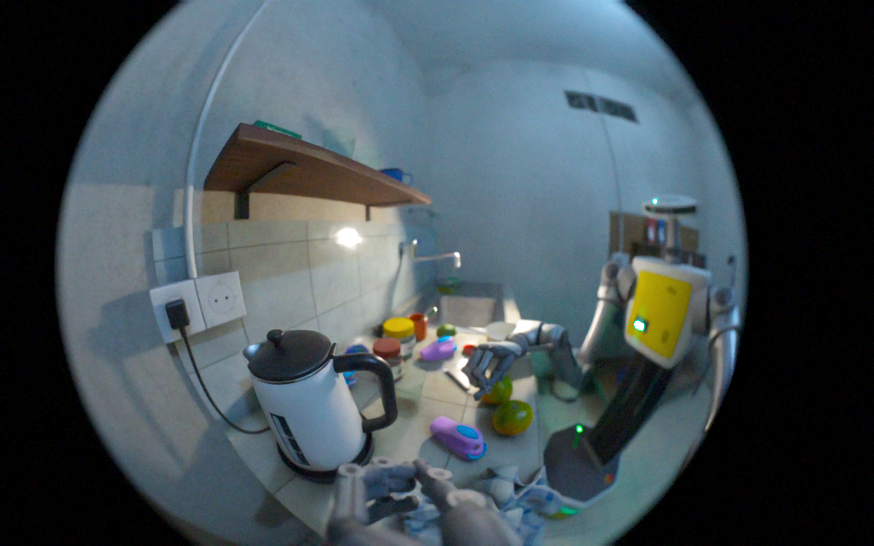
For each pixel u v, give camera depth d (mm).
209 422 184
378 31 573
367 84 606
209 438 166
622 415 285
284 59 261
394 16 582
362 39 492
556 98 847
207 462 128
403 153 964
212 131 196
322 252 516
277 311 388
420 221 1230
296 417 166
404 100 939
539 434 224
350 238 623
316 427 176
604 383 750
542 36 475
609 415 359
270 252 370
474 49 874
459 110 1244
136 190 88
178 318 153
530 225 1214
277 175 250
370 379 462
